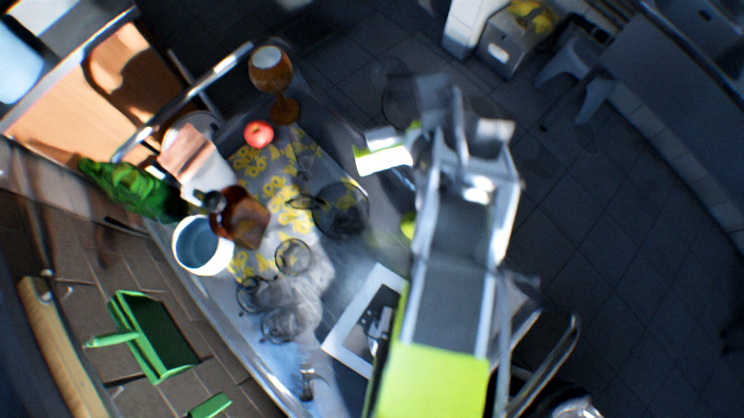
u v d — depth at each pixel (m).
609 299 1.363
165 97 1.070
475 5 1.372
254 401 1.043
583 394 0.469
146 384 0.653
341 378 0.569
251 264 0.630
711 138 0.862
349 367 0.576
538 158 1.576
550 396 0.473
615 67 1.035
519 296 0.614
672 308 1.338
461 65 1.744
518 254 1.433
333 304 0.611
